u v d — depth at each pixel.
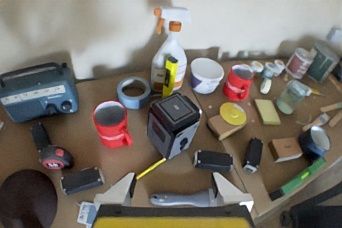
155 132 0.441
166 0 0.502
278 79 0.755
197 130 0.545
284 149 0.508
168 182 0.447
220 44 0.716
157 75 0.555
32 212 0.314
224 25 0.644
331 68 0.732
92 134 0.497
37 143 0.423
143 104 0.567
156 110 0.391
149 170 0.454
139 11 0.504
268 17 0.665
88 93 0.579
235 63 0.771
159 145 0.456
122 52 0.601
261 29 0.711
